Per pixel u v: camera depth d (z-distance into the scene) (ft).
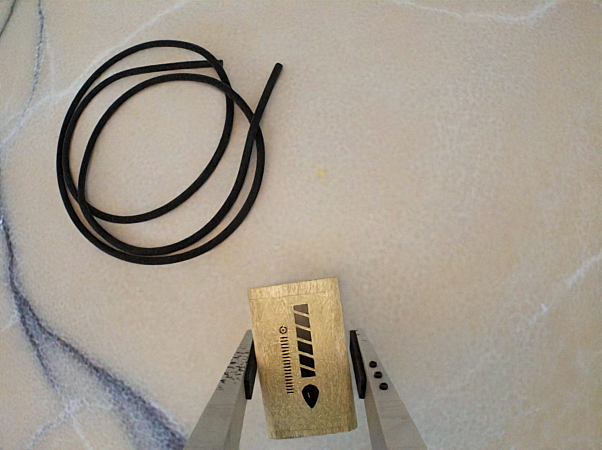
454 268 0.524
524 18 0.567
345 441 0.504
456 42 0.572
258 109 0.559
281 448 0.510
